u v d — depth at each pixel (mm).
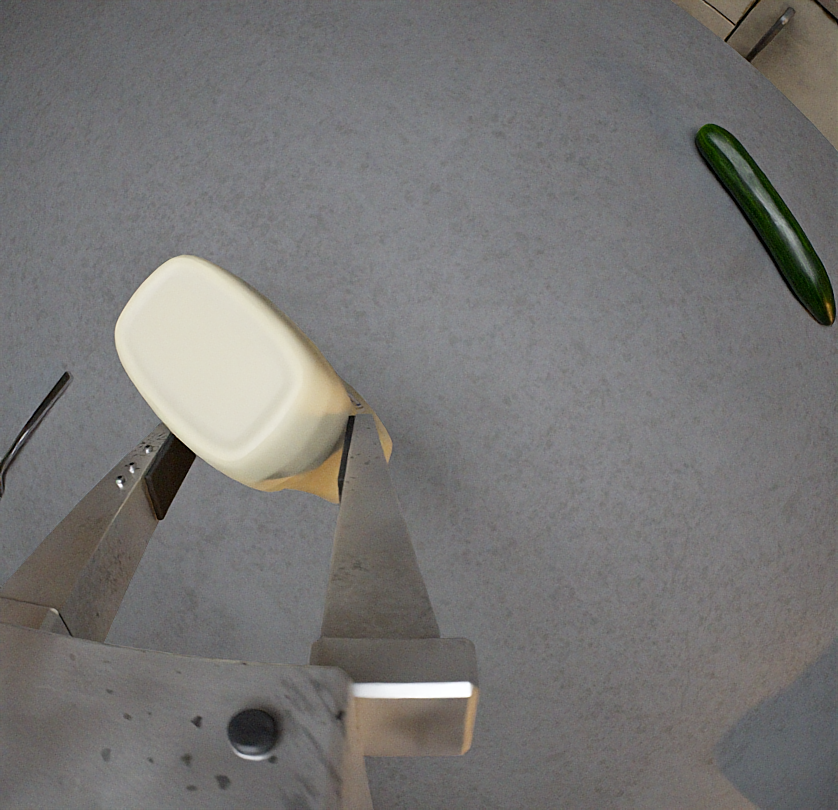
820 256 390
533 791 405
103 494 125
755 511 396
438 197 394
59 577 98
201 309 139
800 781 402
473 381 397
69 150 396
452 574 401
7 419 403
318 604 403
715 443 396
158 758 51
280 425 130
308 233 396
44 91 395
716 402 395
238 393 133
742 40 469
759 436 395
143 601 405
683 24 385
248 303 137
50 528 405
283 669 65
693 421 396
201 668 64
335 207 395
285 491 401
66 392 402
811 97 457
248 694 61
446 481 399
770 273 391
